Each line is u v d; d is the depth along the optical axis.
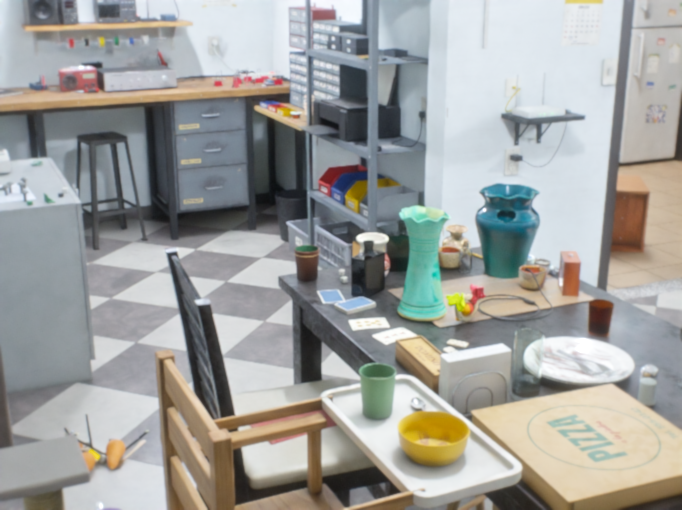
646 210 5.229
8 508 2.862
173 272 2.384
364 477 2.301
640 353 2.163
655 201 6.421
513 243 2.591
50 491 2.052
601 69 4.104
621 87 4.175
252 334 4.176
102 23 5.445
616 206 5.323
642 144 7.460
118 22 5.405
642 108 7.350
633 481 1.555
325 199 4.681
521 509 1.687
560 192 4.213
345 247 4.584
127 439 3.270
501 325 2.328
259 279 4.887
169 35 5.794
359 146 4.273
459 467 1.598
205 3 5.826
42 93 5.252
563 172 4.186
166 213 5.638
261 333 4.187
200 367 2.428
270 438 1.741
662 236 5.621
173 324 4.292
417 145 4.292
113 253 5.321
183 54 5.865
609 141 4.243
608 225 4.385
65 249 3.536
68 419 3.412
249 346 4.047
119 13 5.391
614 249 5.330
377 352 2.171
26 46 5.469
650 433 1.711
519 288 2.578
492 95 3.910
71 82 5.295
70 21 5.285
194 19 5.828
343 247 4.605
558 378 1.973
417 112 4.370
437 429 1.688
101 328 4.247
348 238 5.012
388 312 2.415
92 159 5.267
